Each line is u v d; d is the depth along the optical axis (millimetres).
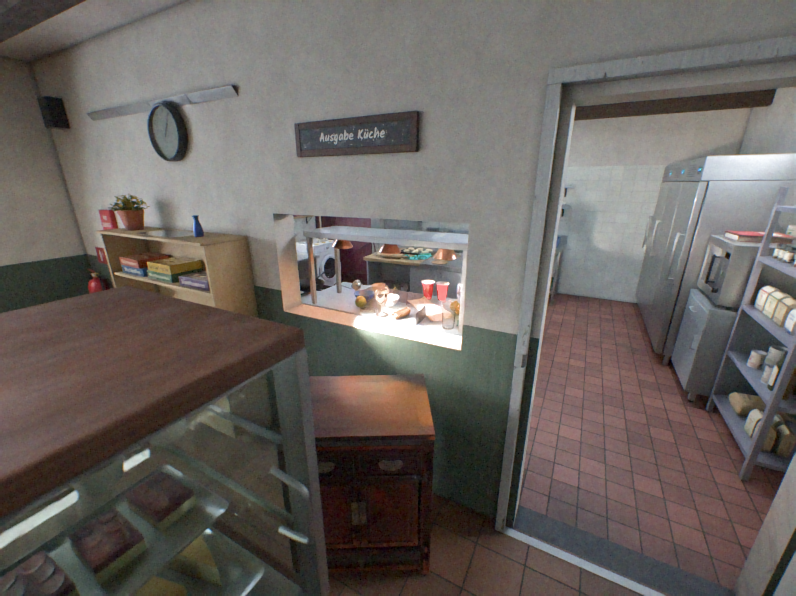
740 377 2722
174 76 2129
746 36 996
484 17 1283
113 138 2621
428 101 1462
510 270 1500
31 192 2989
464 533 1851
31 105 2912
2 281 2916
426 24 1382
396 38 1451
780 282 2459
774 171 2774
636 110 4253
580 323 4607
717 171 2931
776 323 2184
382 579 1637
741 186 2888
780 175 2765
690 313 3102
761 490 2105
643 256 5154
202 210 2366
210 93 1997
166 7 1982
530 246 1375
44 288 3153
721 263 2703
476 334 1660
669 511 1972
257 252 2225
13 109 2828
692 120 4492
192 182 2332
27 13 1704
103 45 2366
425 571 1647
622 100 1257
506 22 1255
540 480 2179
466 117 1409
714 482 2162
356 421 1458
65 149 3007
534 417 2764
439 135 1480
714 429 2626
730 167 2887
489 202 1461
